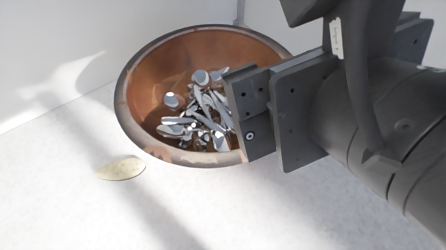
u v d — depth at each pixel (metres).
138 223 0.432
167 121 0.481
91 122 0.573
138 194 0.464
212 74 0.572
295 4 0.094
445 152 0.067
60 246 0.413
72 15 0.480
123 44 0.597
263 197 0.453
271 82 0.109
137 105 0.451
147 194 0.463
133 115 0.405
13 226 0.435
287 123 0.123
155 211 0.444
